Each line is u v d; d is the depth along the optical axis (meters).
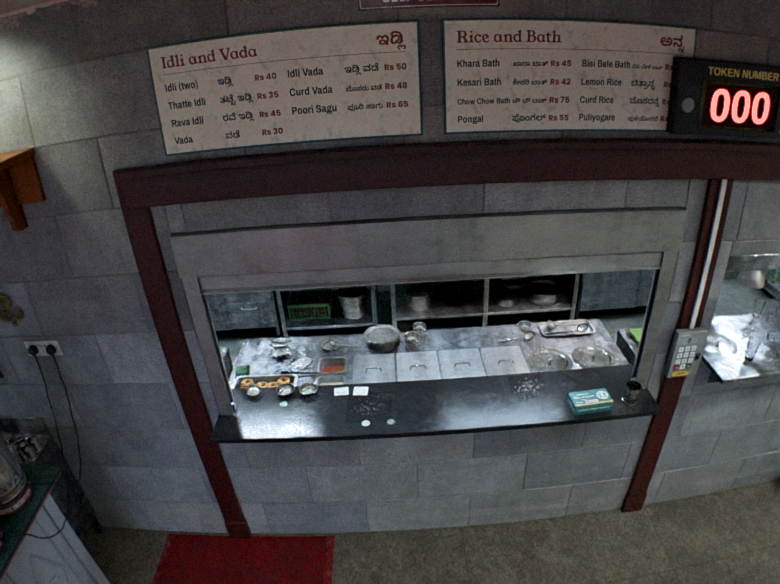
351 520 2.936
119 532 2.969
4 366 2.372
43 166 1.892
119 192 1.932
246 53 1.721
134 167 1.906
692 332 2.272
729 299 5.130
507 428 2.336
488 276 2.138
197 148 1.878
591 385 2.539
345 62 1.750
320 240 2.058
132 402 2.483
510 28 1.701
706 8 1.657
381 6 1.672
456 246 2.084
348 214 2.040
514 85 1.798
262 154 1.898
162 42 1.699
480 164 1.904
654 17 1.684
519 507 2.923
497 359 3.027
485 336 3.264
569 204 2.038
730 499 2.907
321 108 1.825
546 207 2.042
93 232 2.040
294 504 2.858
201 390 2.447
